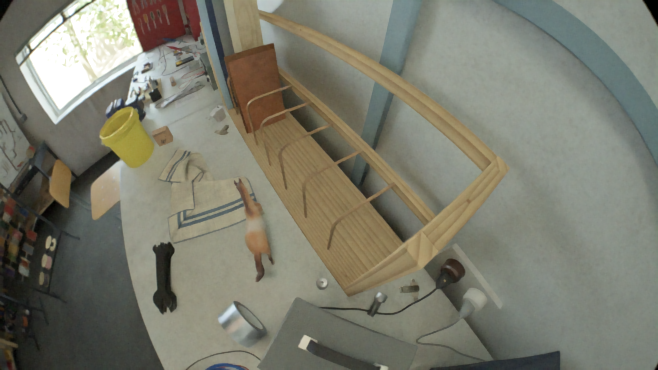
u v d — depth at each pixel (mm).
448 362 408
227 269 515
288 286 507
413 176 476
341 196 631
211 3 461
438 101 322
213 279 497
